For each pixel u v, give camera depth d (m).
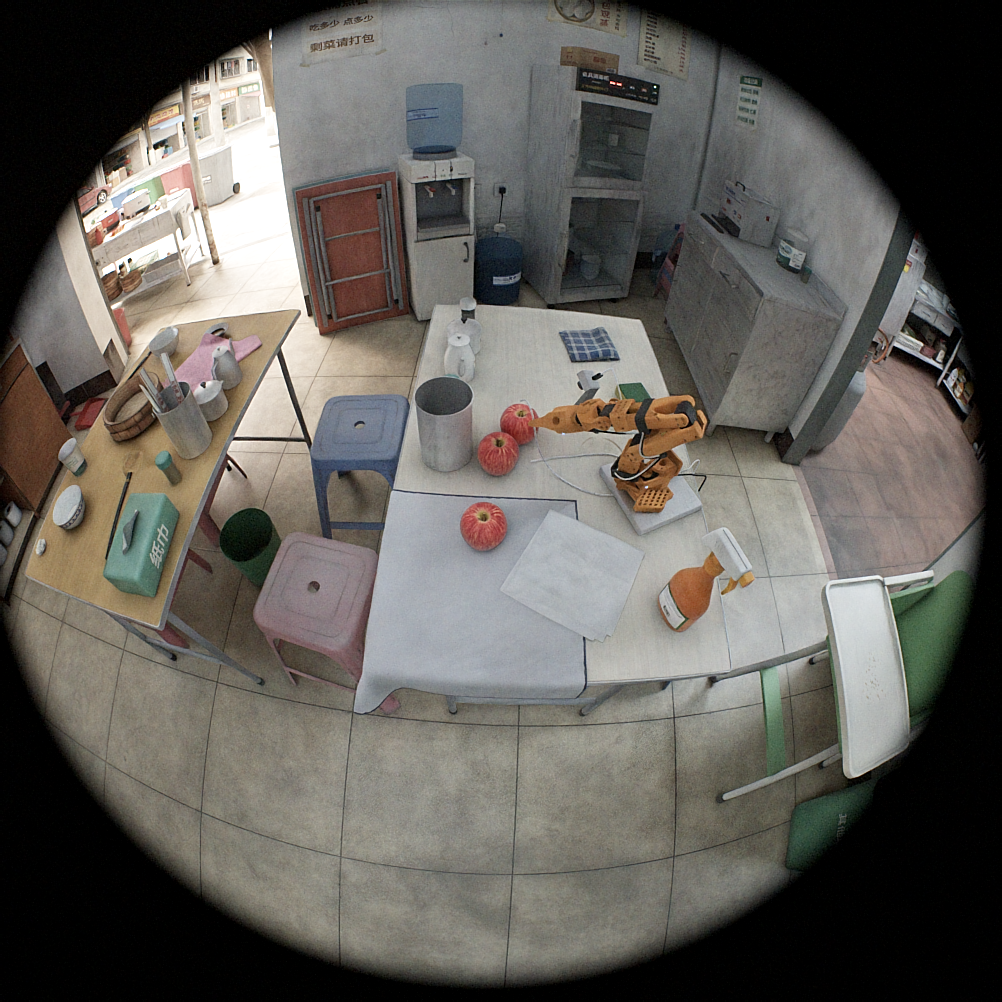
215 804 0.976
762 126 1.494
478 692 0.675
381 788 1.102
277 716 1.207
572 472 0.897
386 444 1.291
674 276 2.230
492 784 1.127
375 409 1.376
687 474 0.865
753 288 1.404
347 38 1.225
